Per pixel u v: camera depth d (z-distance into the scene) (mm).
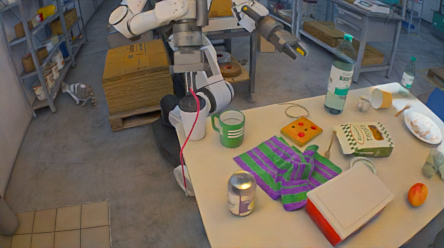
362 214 505
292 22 3521
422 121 855
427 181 623
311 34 3237
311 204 577
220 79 1335
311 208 582
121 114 2028
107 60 2118
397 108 950
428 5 6299
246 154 786
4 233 1201
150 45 2308
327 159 738
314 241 545
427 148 740
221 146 825
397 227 526
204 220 619
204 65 745
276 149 780
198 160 782
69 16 3251
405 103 980
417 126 838
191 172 745
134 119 2171
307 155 708
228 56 2445
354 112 936
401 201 588
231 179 577
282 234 572
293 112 949
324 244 534
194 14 710
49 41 2486
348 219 501
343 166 724
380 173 683
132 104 2032
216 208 645
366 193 549
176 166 1664
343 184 581
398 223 535
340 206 532
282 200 629
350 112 937
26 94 2146
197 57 740
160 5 696
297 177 655
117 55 2187
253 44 1982
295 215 611
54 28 2927
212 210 641
